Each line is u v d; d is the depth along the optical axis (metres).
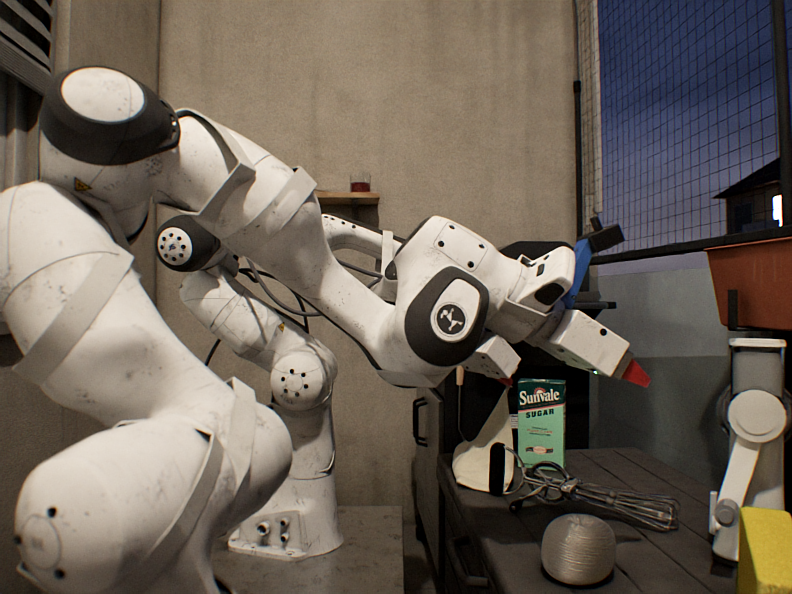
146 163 0.529
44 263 0.438
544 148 2.251
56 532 0.324
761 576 0.460
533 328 0.646
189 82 2.166
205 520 0.396
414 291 0.615
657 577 0.665
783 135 1.112
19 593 1.216
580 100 2.225
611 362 0.635
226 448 0.436
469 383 1.580
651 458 1.168
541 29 2.254
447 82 2.229
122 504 0.338
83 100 0.468
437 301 0.594
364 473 2.198
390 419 2.206
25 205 0.459
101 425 1.670
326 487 1.065
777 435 0.644
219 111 2.173
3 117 1.378
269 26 2.187
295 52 2.192
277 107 2.187
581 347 0.631
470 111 2.234
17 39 1.272
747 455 0.665
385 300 0.976
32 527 0.329
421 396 1.985
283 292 2.184
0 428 1.173
